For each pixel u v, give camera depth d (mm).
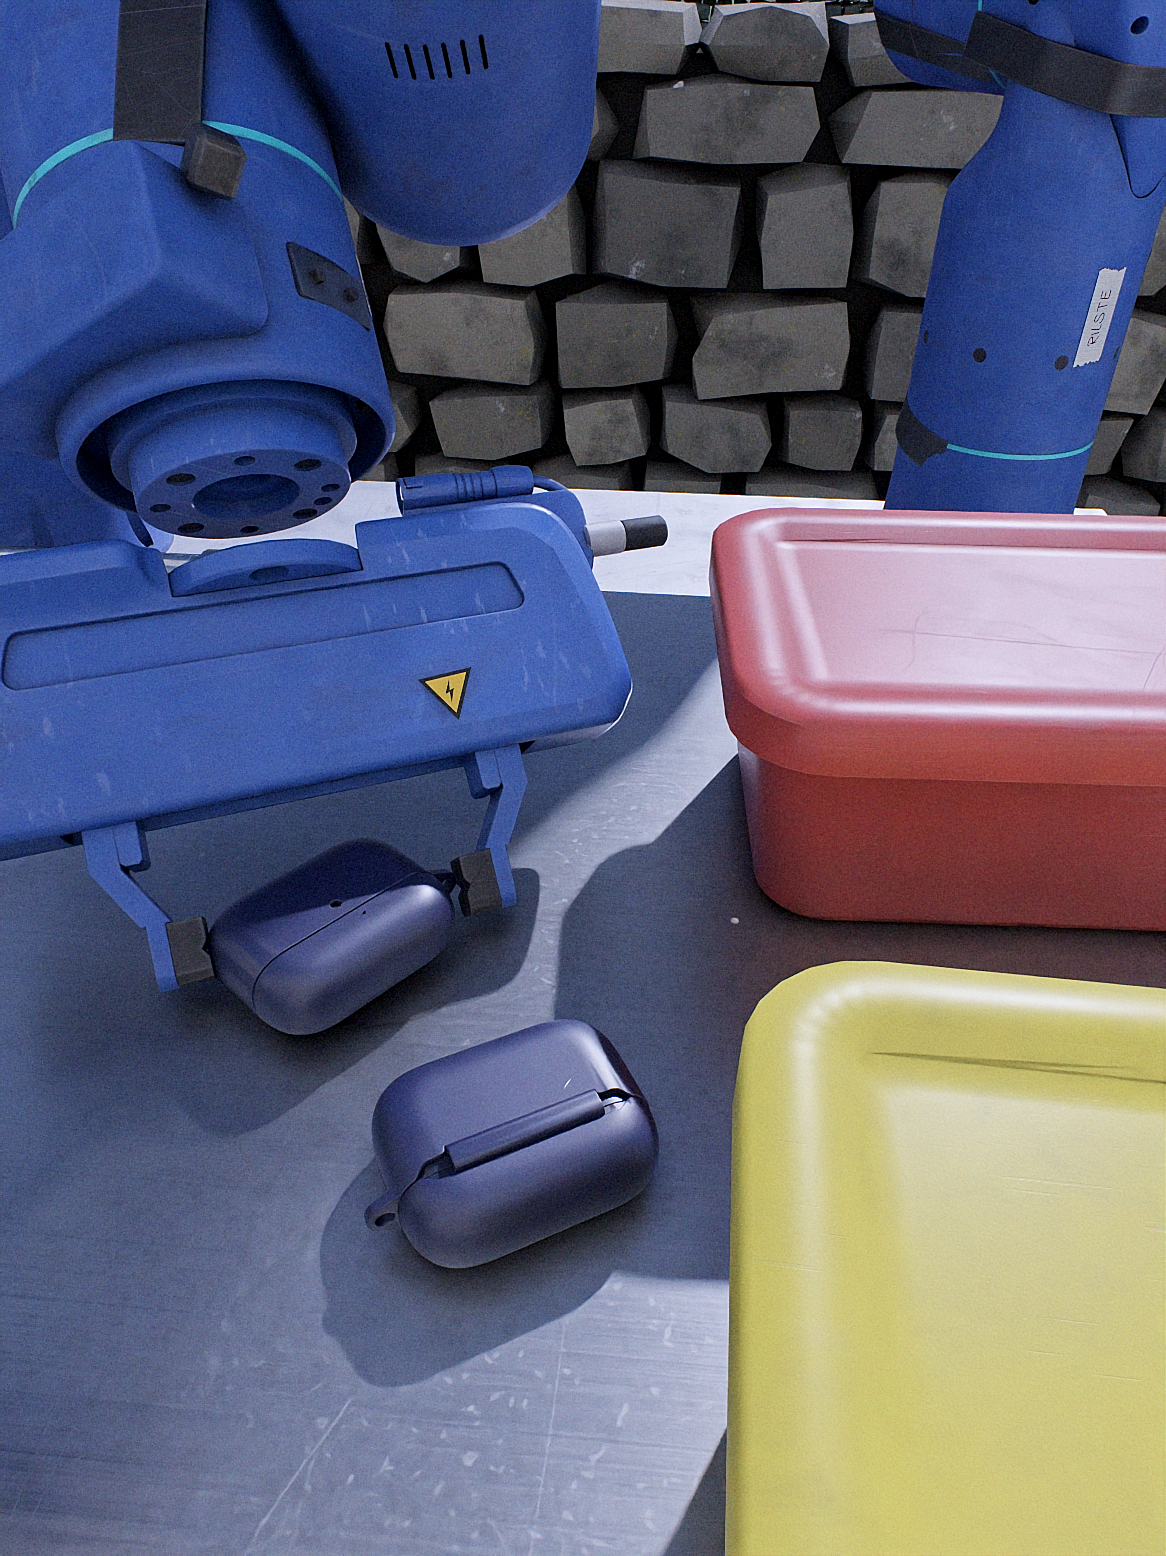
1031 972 317
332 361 298
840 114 1718
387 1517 204
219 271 267
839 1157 169
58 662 288
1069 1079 186
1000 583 338
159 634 297
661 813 374
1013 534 361
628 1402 220
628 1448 214
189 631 299
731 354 1887
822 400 1957
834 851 307
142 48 288
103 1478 208
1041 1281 157
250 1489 207
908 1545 131
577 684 324
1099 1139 177
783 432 2024
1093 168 582
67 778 281
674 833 366
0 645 283
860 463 2080
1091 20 539
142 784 286
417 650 313
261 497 342
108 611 291
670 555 834
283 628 306
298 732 300
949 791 290
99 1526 202
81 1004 303
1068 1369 147
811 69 1649
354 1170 262
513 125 327
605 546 350
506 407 1979
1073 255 609
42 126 292
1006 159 599
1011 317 635
